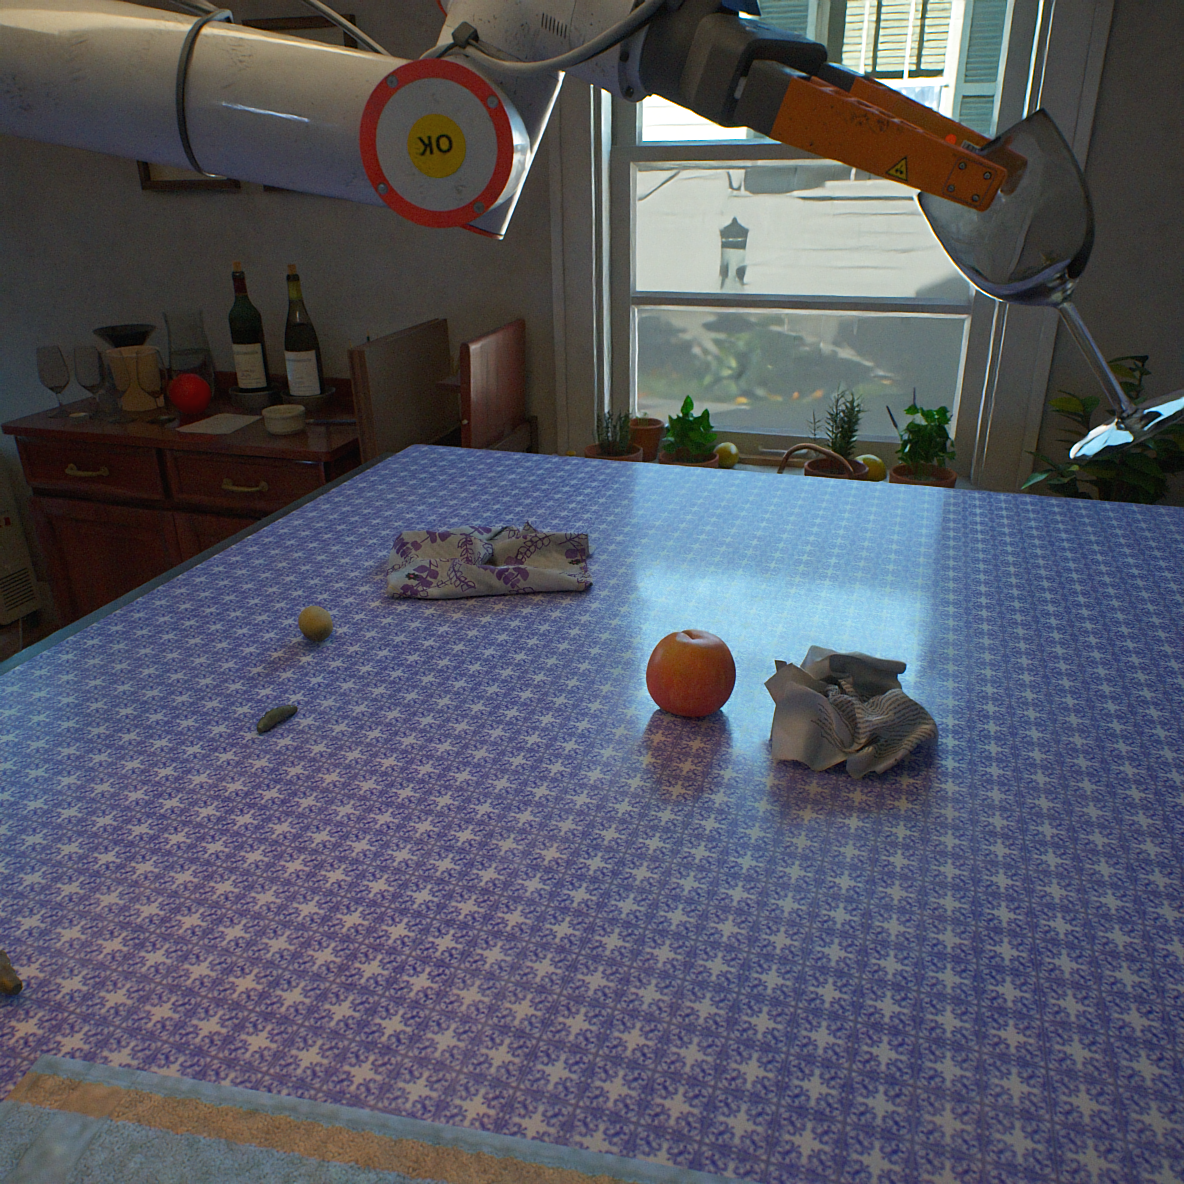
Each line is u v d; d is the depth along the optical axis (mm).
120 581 2319
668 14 539
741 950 650
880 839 751
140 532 2246
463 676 994
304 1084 562
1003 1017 596
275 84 498
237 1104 546
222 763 859
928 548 1285
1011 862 724
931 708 923
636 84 573
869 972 631
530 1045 584
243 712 937
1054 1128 529
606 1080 561
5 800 815
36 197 2533
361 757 864
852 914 678
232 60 497
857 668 917
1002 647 1031
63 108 505
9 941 668
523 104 597
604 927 671
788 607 1129
